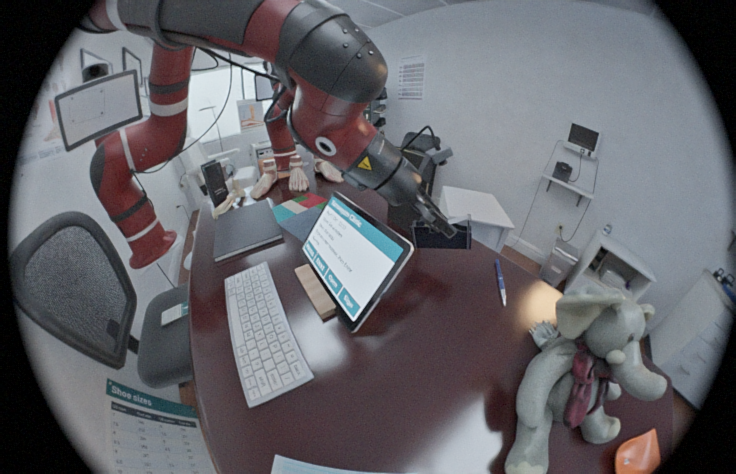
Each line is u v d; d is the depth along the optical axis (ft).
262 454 0.438
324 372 0.799
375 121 7.550
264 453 0.444
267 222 1.774
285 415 0.605
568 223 4.052
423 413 0.648
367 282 0.974
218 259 1.359
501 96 4.218
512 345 0.880
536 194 4.617
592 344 0.415
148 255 1.199
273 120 0.730
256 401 0.615
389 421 0.625
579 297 0.450
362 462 0.474
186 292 2.012
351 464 0.465
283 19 0.271
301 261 1.428
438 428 0.586
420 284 1.283
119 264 1.297
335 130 0.700
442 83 5.416
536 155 4.203
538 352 0.813
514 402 0.621
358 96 0.492
